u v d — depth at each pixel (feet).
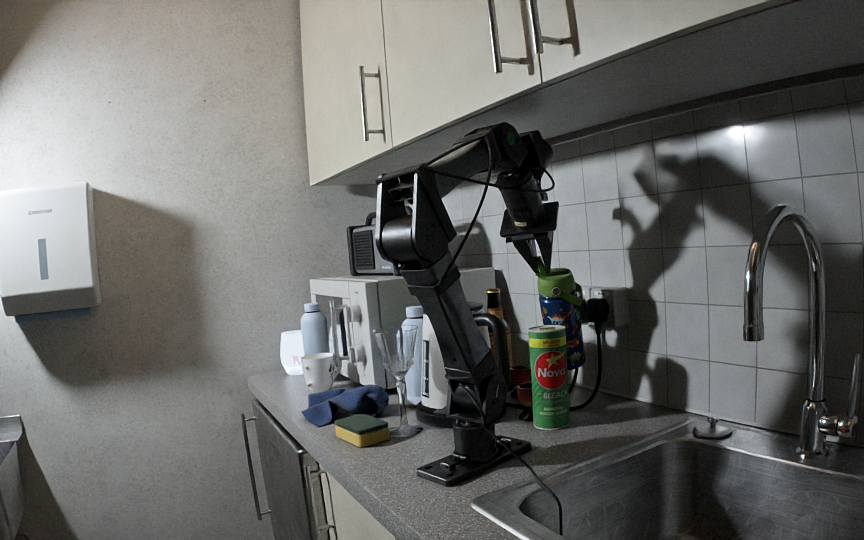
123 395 5.073
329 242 6.026
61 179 4.761
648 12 1.924
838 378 2.370
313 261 5.950
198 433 5.414
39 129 4.624
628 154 3.523
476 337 2.769
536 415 3.345
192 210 5.372
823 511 2.082
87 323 4.913
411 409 4.005
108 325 5.010
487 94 2.912
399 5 3.673
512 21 2.648
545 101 2.884
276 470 4.769
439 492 2.579
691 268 3.187
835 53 1.896
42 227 4.342
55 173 4.729
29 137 4.579
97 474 4.925
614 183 3.665
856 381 2.097
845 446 2.268
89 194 4.566
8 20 4.324
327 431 3.631
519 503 2.380
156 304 5.226
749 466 2.496
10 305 4.252
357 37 4.363
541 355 3.278
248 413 5.650
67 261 4.459
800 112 2.420
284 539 4.996
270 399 4.561
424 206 2.501
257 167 5.659
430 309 2.736
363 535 3.249
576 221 4.036
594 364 4.013
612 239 3.741
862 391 2.240
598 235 3.855
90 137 4.876
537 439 3.162
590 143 3.815
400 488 2.659
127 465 5.073
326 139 5.226
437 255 2.555
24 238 4.263
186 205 5.343
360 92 4.031
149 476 5.173
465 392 2.855
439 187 2.610
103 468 4.957
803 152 2.446
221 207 5.503
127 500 5.057
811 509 2.145
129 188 5.080
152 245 5.200
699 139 3.021
